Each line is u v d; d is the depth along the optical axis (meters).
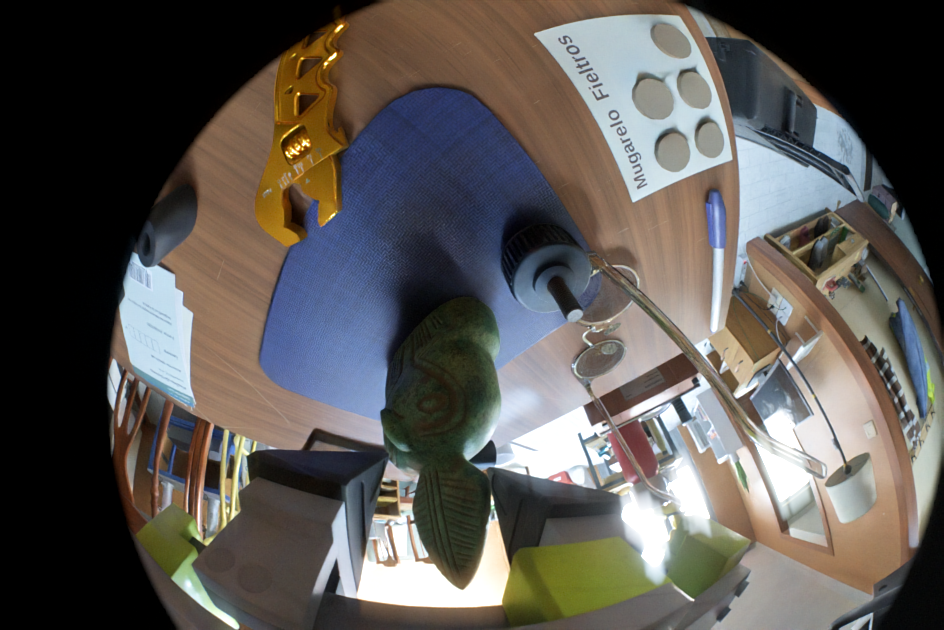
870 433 0.364
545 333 0.160
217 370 0.083
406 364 0.116
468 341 0.108
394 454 0.101
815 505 1.813
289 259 0.068
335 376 0.136
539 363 0.188
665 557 0.063
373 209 0.070
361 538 0.052
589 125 0.060
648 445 0.469
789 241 0.715
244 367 0.096
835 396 0.630
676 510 1.099
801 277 0.654
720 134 0.051
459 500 0.084
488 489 0.085
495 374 0.111
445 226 0.087
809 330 0.715
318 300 0.091
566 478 3.771
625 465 0.468
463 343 0.105
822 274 0.567
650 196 0.091
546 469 3.493
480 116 0.051
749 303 1.099
